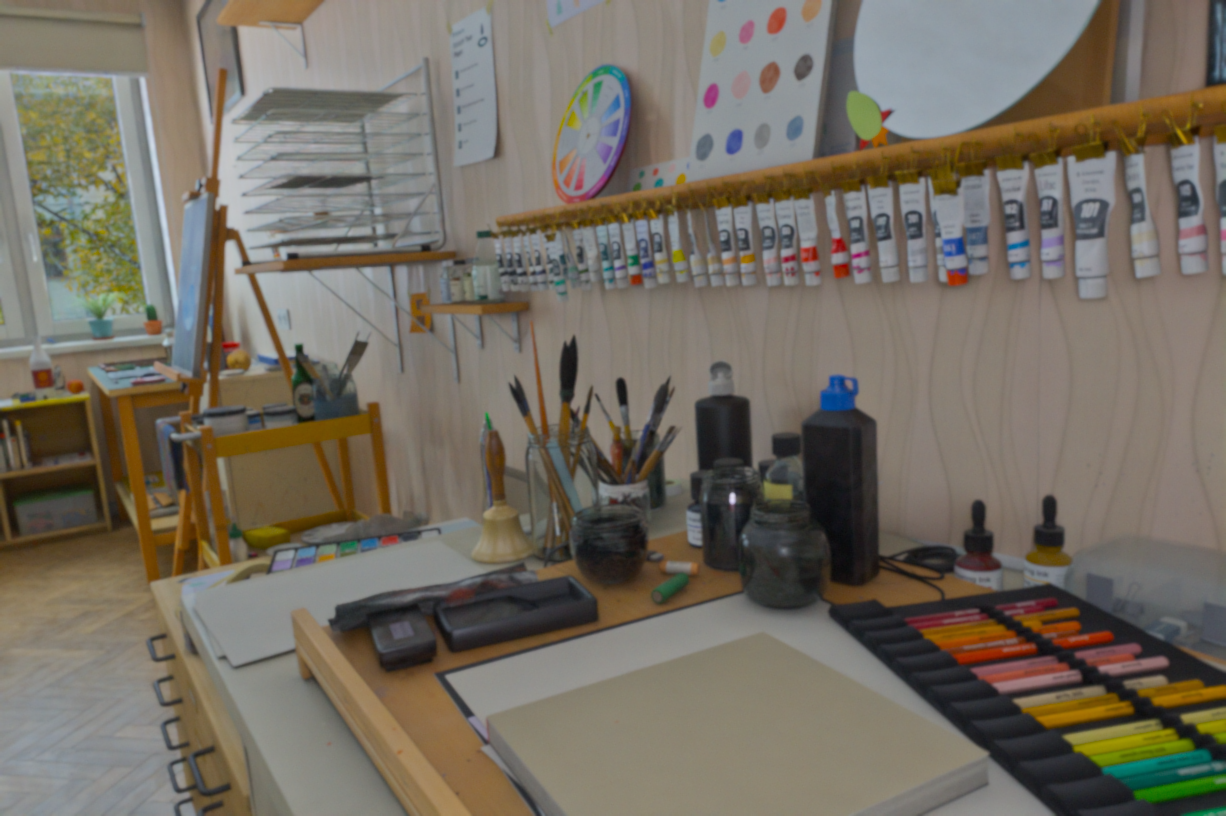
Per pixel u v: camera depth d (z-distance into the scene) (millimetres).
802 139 1056
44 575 3618
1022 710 576
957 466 1035
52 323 4457
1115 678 624
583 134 1518
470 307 1837
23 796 2010
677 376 1462
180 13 4466
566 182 1543
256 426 2272
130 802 1956
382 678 714
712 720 569
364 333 2801
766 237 1072
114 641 2875
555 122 1661
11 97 4272
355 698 636
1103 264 743
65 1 4202
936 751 517
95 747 2206
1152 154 810
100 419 4458
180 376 2413
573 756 539
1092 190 738
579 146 1523
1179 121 705
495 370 2040
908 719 554
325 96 2044
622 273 1342
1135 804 469
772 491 943
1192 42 770
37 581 3546
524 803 534
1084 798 477
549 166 1703
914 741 529
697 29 1296
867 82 981
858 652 694
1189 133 663
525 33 1704
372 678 715
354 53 2501
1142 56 804
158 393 3364
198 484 2357
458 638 748
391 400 2680
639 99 1436
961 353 1007
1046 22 803
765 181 1073
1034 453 951
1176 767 511
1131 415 860
